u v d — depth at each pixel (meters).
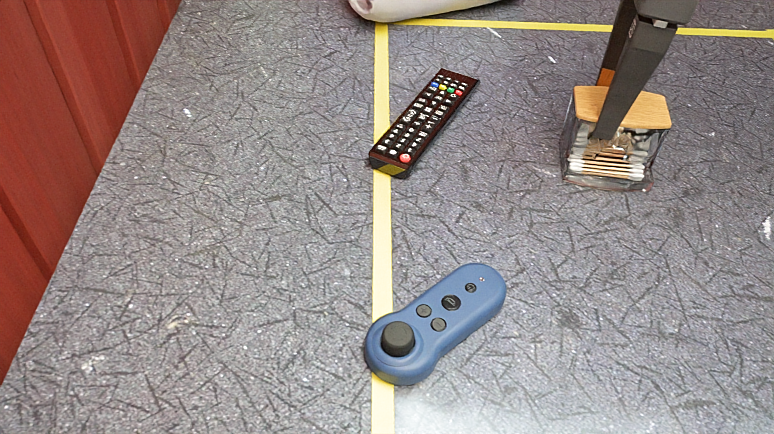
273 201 0.605
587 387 0.480
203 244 0.566
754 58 0.803
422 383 0.479
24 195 0.599
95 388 0.468
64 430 0.445
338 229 0.583
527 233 0.586
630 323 0.521
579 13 0.867
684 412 0.468
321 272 0.548
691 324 0.522
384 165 0.626
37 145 0.645
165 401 0.462
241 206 0.599
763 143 0.686
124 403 0.460
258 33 0.808
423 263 0.558
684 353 0.503
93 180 0.773
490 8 0.869
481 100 0.724
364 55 0.780
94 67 0.766
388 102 0.716
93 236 0.568
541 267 0.559
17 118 0.607
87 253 0.555
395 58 0.778
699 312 0.531
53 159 0.677
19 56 0.607
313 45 0.792
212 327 0.507
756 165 0.661
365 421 0.457
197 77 0.739
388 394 0.471
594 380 0.484
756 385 0.485
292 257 0.559
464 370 0.487
